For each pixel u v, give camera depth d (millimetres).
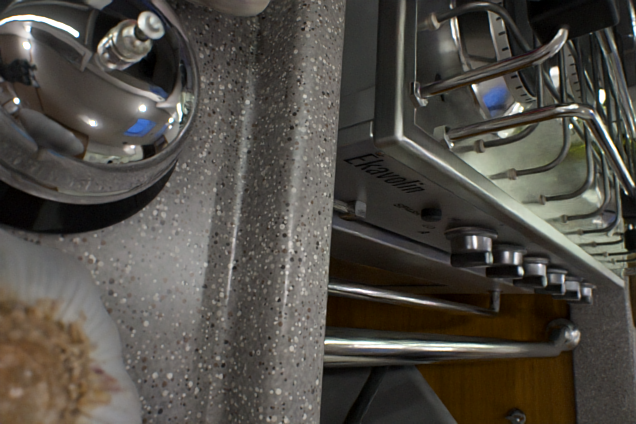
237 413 162
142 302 151
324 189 185
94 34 103
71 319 71
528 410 890
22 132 98
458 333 1019
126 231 150
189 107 125
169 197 164
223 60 190
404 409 682
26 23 94
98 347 74
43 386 64
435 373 1032
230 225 183
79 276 77
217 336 172
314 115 185
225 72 190
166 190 163
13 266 67
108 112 105
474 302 1011
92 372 71
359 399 730
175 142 124
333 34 202
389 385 737
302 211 174
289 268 167
